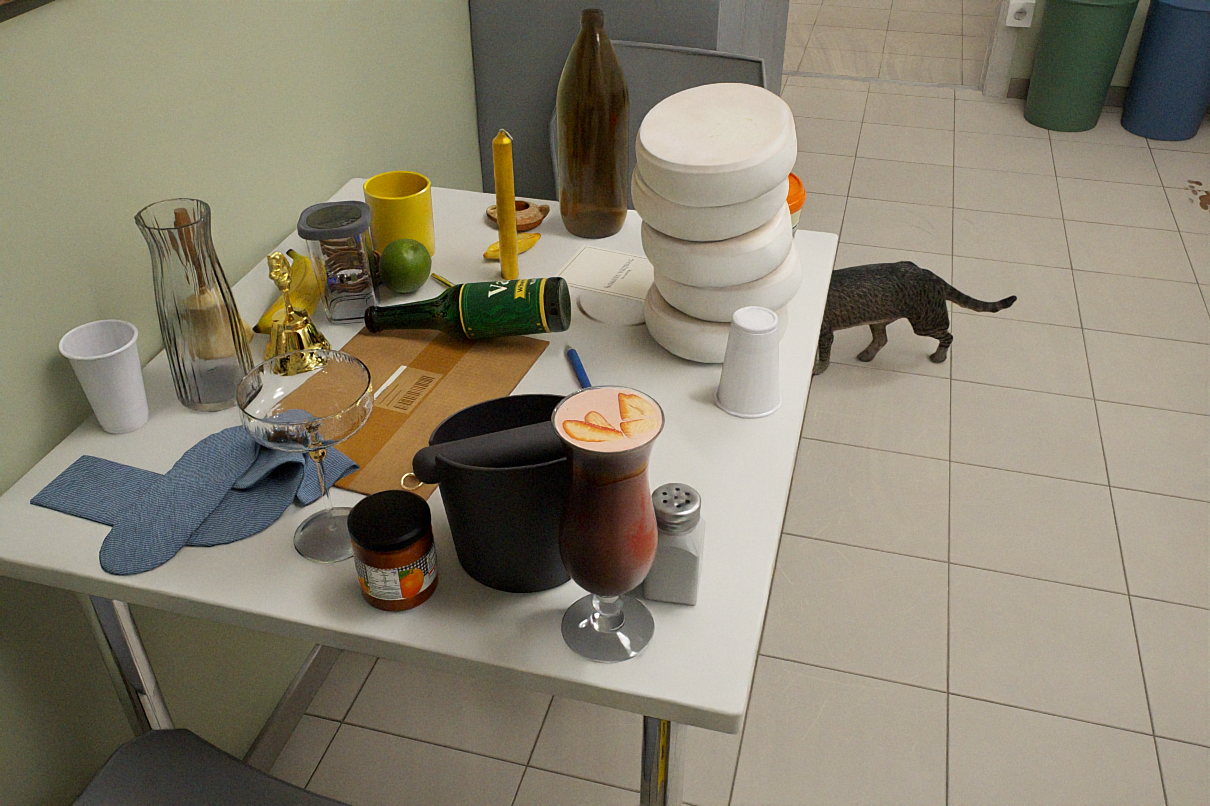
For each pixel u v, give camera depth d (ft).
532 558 2.799
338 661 5.772
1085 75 11.322
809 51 13.995
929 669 5.718
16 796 3.572
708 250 3.507
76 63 3.325
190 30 3.833
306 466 3.222
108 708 3.974
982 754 5.290
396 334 3.944
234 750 4.930
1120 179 10.734
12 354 3.250
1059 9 11.127
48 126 3.252
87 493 3.224
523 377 3.735
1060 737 5.371
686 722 2.641
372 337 3.928
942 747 5.322
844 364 8.088
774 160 3.307
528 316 3.723
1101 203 10.297
